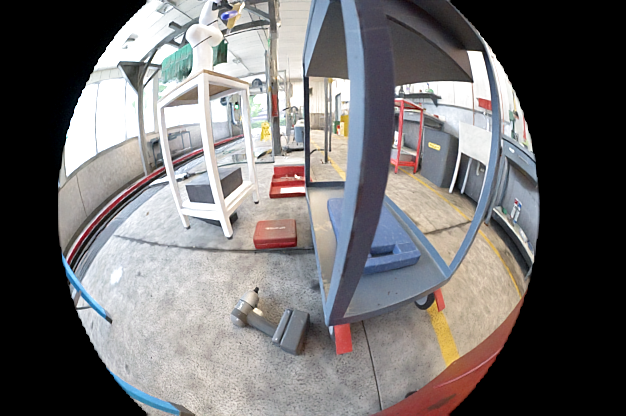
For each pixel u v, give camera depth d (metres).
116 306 0.232
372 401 0.161
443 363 0.148
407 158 1.695
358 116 0.112
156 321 0.313
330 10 0.118
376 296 0.327
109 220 0.871
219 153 3.526
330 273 0.409
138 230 0.799
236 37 2.678
